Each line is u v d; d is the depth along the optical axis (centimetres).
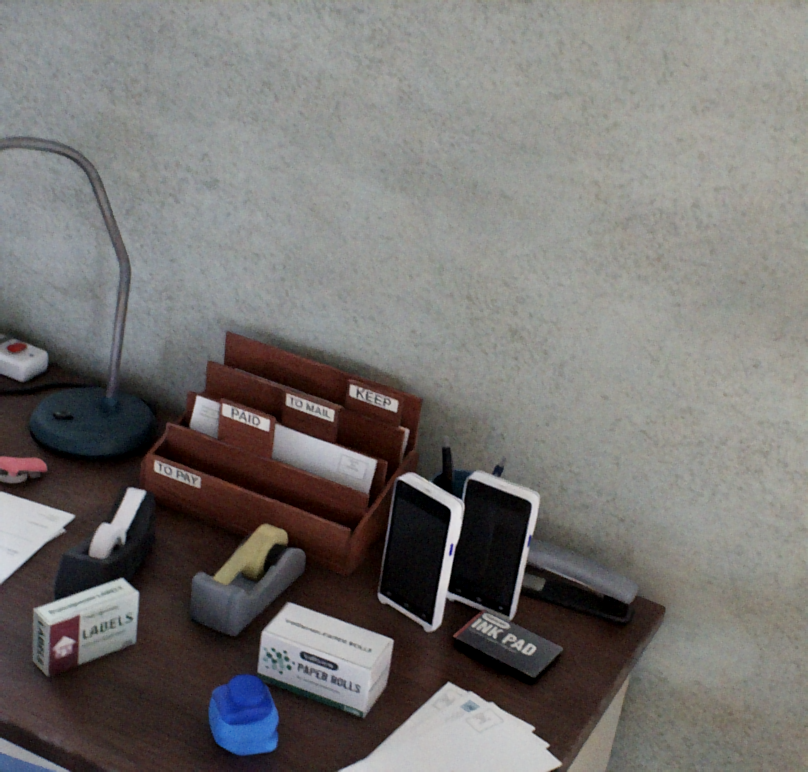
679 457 170.5
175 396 200.4
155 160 186.4
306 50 171.0
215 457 178.9
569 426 175.3
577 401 173.4
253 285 187.4
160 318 196.2
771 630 174.2
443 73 164.6
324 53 170.1
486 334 175.3
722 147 154.2
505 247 169.7
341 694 151.9
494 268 171.3
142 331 198.4
